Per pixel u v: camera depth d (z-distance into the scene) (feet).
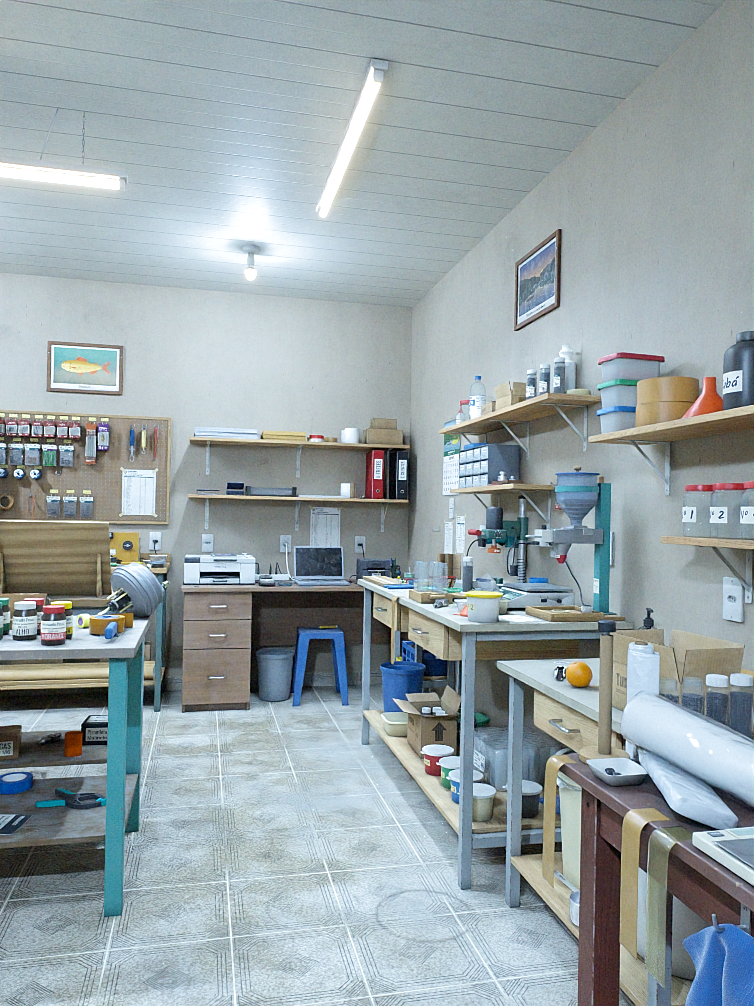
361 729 12.960
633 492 8.439
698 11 7.241
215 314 16.690
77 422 15.972
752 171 6.690
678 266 7.715
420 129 9.557
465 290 14.085
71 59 8.216
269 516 16.963
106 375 16.147
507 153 10.141
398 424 17.643
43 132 9.824
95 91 8.836
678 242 7.724
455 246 13.673
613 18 7.367
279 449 17.013
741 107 6.846
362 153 10.222
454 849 8.905
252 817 9.721
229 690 14.838
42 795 8.435
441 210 12.076
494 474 11.234
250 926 7.161
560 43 7.771
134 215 12.532
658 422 7.000
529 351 11.236
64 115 9.389
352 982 6.336
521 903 7.690
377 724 12.032
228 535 16.758
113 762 7.288
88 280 16.088
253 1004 6.027
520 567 10.676
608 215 9.090
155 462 16.334
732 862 3.161
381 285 16.085
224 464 16.737
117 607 8.998
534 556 10.922
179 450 16.517
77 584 9.752
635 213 8.515
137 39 7.844
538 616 8.425
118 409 16.228
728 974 3.105
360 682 17.418
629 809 3.869
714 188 7.189
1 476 15.397
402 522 17.667
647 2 7.129
